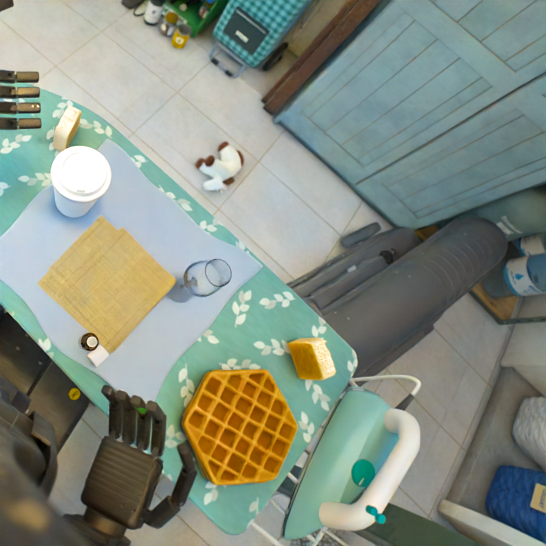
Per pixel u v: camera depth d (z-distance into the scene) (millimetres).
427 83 1173
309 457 585
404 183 1470
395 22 1142
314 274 1403
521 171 1064
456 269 1121
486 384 1413
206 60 1994
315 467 563
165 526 1240
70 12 2079
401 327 1053
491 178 1160
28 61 1948
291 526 532
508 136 1044
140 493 411
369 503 452
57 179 612
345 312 1114
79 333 648
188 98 1901
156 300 661
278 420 573
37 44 1989
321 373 568
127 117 1848
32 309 658
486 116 1066
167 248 706
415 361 1457
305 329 657
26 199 732
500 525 1053
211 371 605
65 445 1340
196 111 1875
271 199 1719
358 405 578
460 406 1381
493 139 1088
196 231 719
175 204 737
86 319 654
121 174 756
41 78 1912
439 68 1112
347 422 570
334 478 525
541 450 1194
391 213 1601
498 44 933
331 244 1647
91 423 1371
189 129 1836
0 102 495
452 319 1524
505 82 968
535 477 1125
